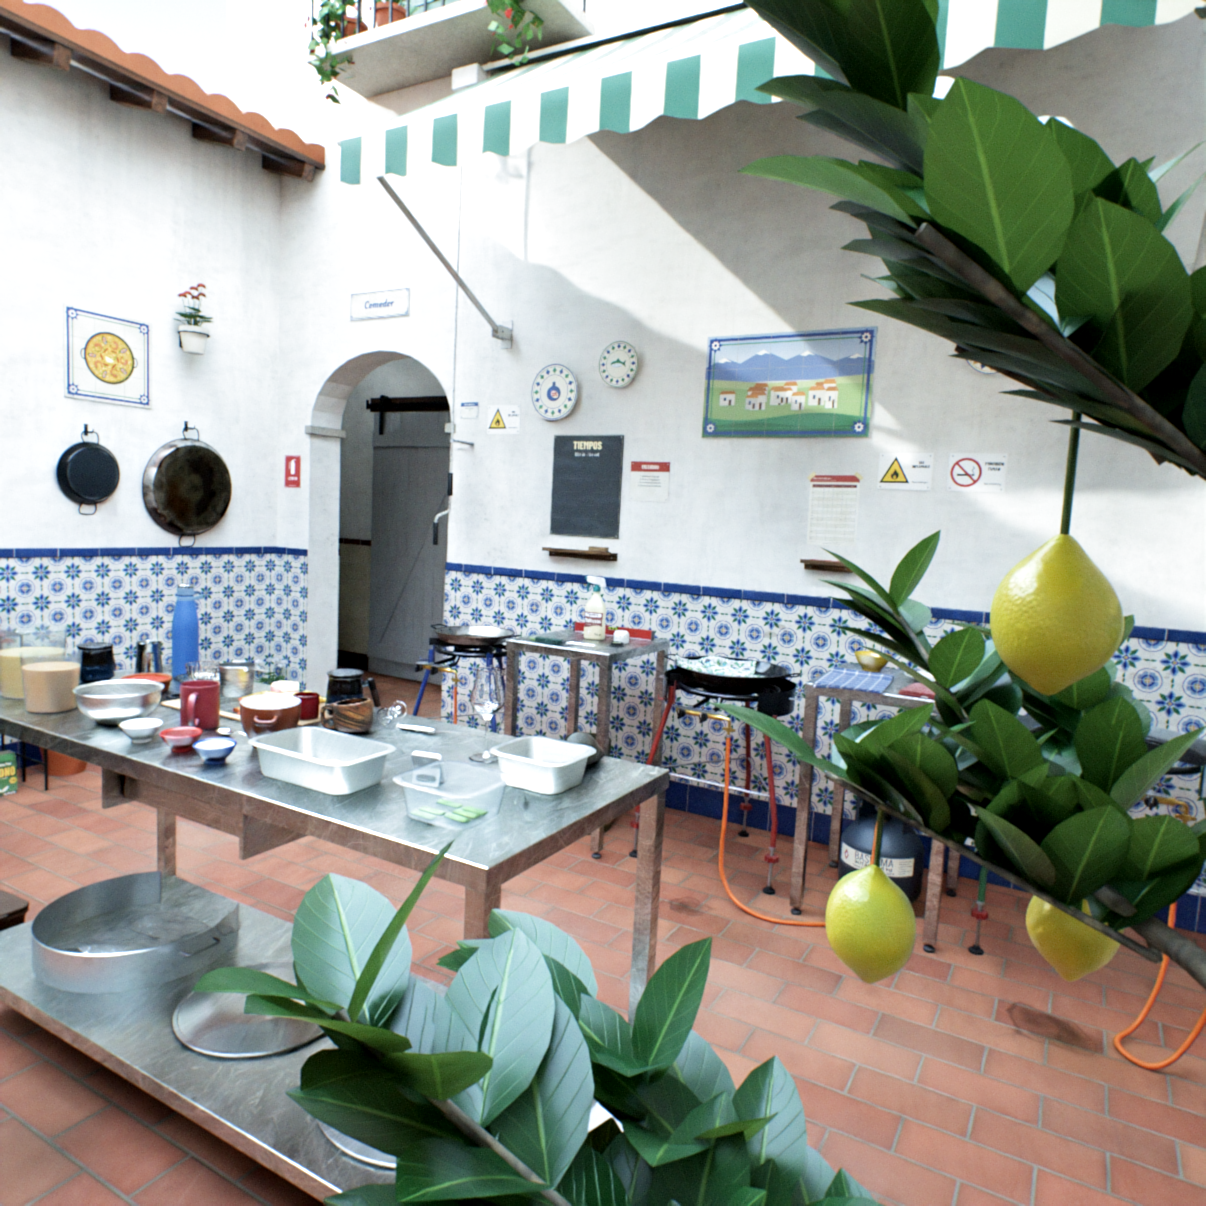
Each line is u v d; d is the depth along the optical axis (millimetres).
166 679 2228
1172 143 2957
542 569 4380
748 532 3815
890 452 3490
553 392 4248
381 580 6814
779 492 3732
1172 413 297
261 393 5174
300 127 5038
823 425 3610
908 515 3470
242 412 5072
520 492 4418
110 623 4495
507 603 4492
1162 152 2973
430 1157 283
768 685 3257
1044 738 538
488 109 3033
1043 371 306
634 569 4114
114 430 4427
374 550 6831
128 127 4343
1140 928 456
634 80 2745
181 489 4703
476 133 3065
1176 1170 1889
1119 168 289
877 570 3545
